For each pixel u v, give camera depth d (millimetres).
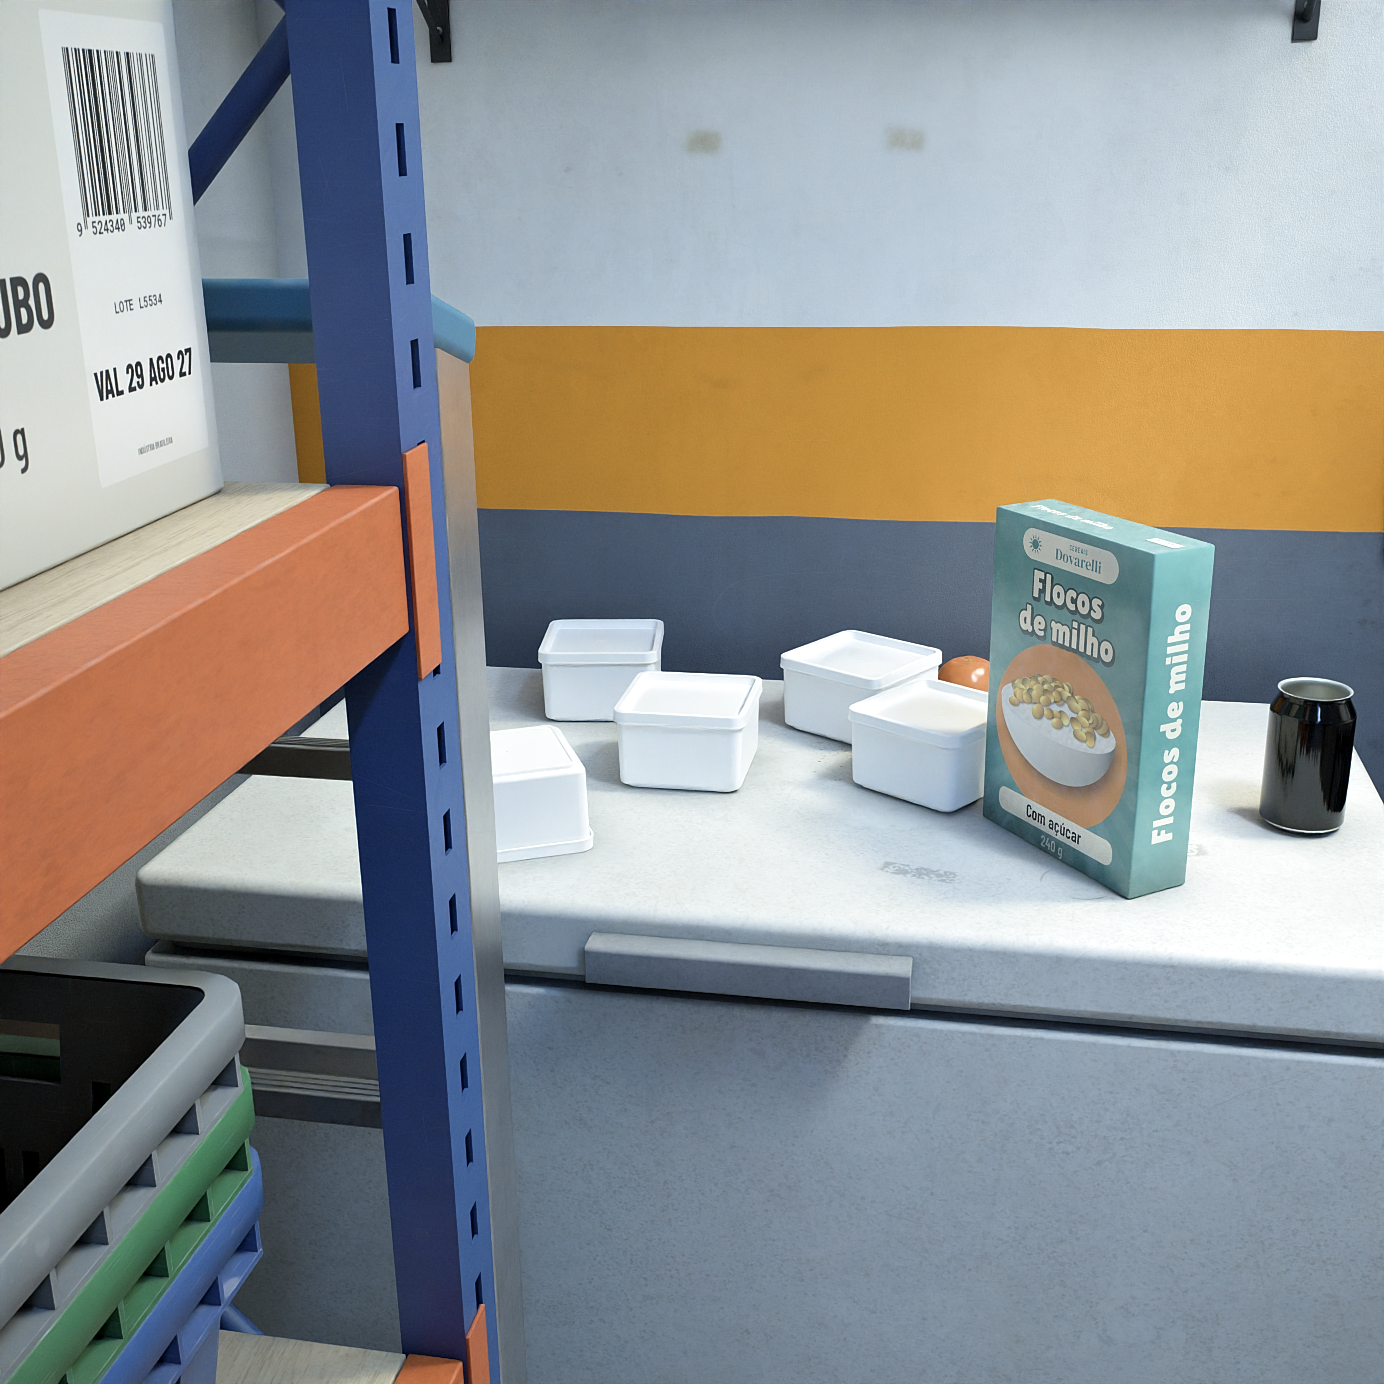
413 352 828
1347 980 1129
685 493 1774
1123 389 1650
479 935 1060
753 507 1764
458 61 1677
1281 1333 1231
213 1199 825
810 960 1185
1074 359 1650
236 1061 828
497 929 1098
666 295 1711
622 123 1664
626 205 1689
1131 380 1646
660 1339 1348
